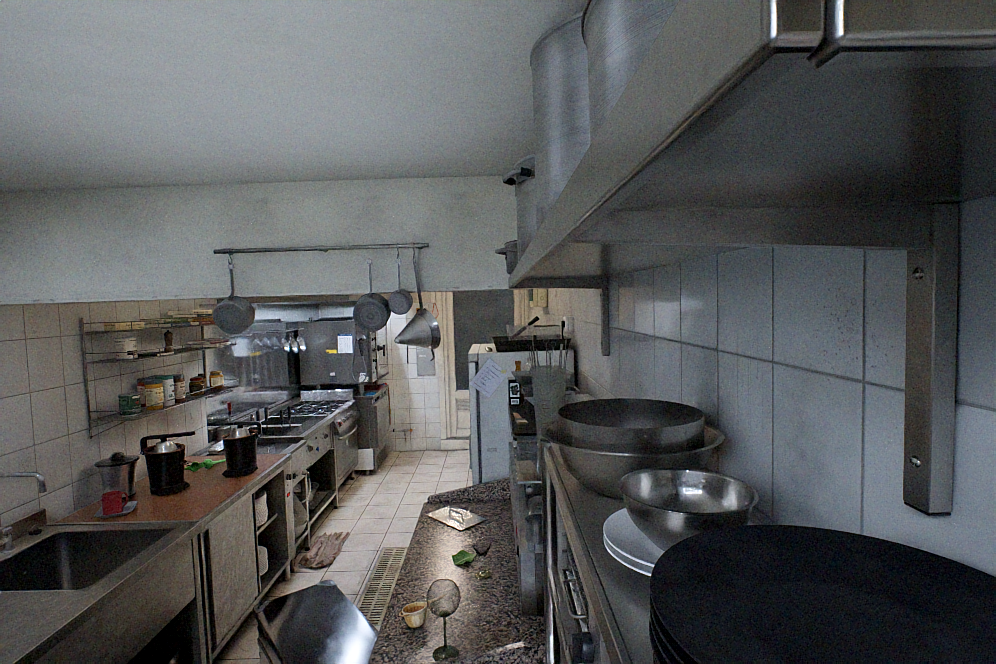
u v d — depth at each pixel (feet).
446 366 21.617
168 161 5.442
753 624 1.373
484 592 6.093
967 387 1.538
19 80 3.435
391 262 6.576
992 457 1.463
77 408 8.803
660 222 1.549
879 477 1.911
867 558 1.618
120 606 6.265
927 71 0.607
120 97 3.778
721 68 0.416
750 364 2.872
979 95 0.686
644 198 1.351
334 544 13.227
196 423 12.333
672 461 2.801
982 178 1.207
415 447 21.803
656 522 2.081
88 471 8.996
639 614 1.909
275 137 4.798
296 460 12.413
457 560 6.848
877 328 1.902
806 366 2.350
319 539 13.408
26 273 6.559
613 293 6.124
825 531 1.748
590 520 2.742
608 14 1.467
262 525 10.691
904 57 0.365
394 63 3.401
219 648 8.496
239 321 6.376
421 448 21.807
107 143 4.792
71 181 6.108
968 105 0.723
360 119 4.408
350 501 16.296
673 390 4.142
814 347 2.287
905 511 1.790
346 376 18.456
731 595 1.494
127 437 9.992
